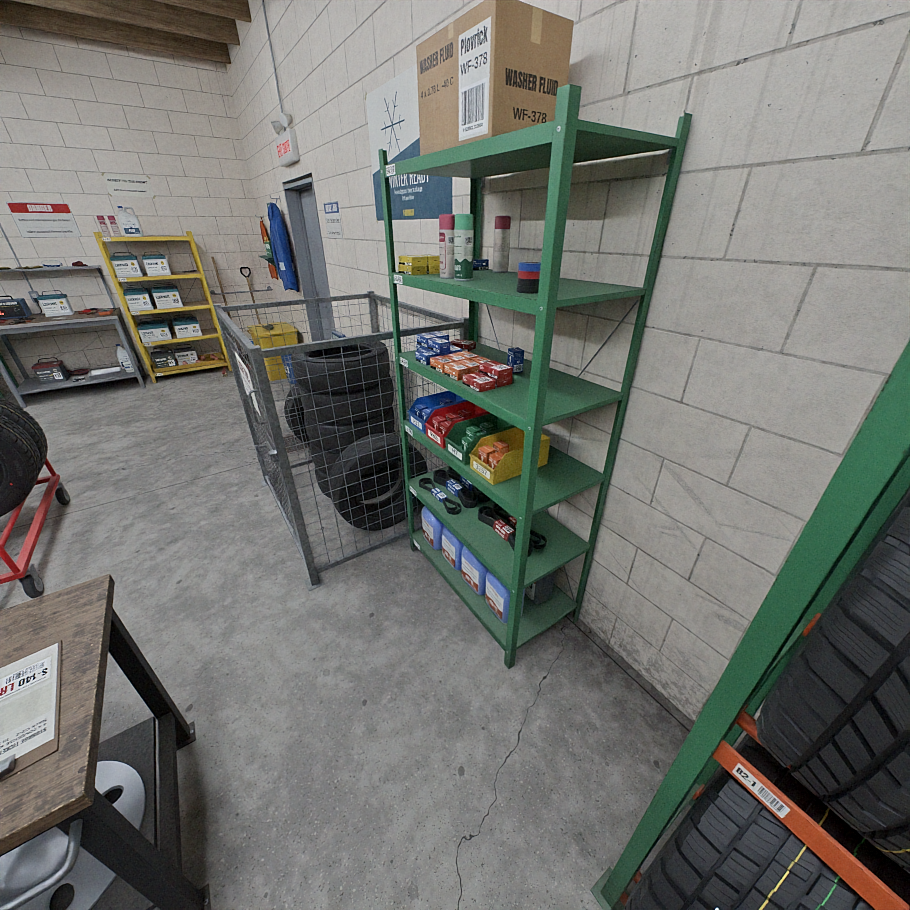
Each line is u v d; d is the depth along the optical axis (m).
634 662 1.747
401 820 1.311
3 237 4.151
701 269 1.099
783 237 0.938
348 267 3.193
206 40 4.161
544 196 1.459
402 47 1.887
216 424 3.956
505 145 0.964
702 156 1.025
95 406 4.364
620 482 1.536
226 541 2.480
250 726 1.559
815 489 1.023
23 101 3.875
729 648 1.349
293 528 2.334
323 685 1.698
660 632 1.579
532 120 1.150
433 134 1.299
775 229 0.945
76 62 3.954
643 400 1.357
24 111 3.902
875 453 0.406
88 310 4.603
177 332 4.959
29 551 2.127
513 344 1.823
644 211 1.182
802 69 0.837
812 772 0.461
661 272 1.190
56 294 4.404
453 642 1.872
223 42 3.847
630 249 1.249
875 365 0.870
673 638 1.534
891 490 0.726
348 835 1.279
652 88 1.076
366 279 2.969
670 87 1.041
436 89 1.229
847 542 0.446
